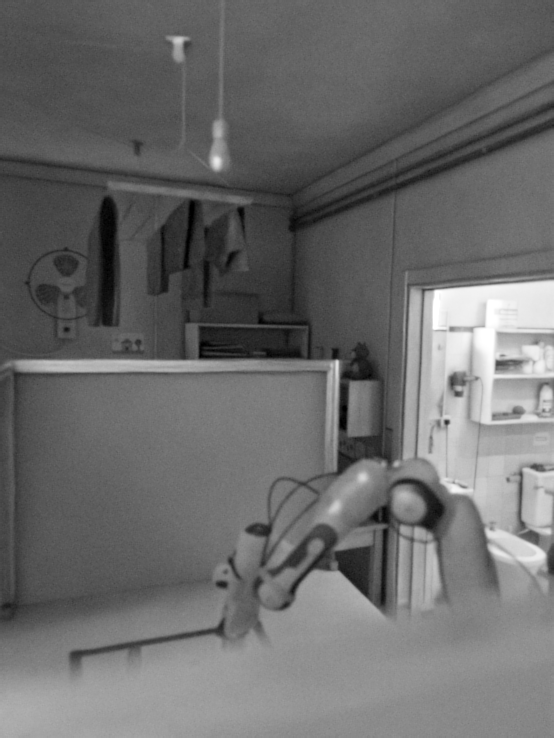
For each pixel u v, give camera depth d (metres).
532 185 2.008
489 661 0.227
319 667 0.219
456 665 0.222
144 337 3.704
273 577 1.233
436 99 2.257
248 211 3.899
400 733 0.214
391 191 2.859
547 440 4.210
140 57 1.961
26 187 3.366
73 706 0.201
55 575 1.929
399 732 0.214
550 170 1.935
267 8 1.641
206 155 3.066
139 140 2.846
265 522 2.181
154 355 3.732
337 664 0.221
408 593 2.857
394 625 0.251
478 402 3.816
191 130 2.678
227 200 1.928
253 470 2.145
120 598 1.958
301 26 1.733
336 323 3.441
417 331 2.740
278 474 2.182
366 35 1.778
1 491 1.810
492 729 0.230
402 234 2.768
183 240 2.013
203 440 2.066
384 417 2.921
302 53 1.902
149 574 2.041
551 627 0.253
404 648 0.233
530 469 4.078
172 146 2.927
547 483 3.979
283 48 1.871
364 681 0.211
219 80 2.125
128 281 3.634
